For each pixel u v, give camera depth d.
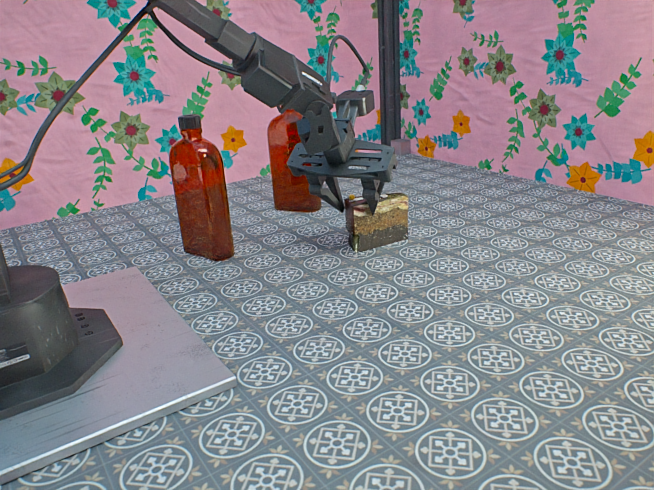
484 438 0.444
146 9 0.554
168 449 0.450
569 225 0.892
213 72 1.173
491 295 0.676
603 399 0.482
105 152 1.088
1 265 0.511
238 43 0.575
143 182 1.147
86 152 1.068
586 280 0.702
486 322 0.616
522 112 1.138
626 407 0.471
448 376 0.525
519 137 1.159
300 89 0.604
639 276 0.706
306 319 0.642
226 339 0.609
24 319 0.506
